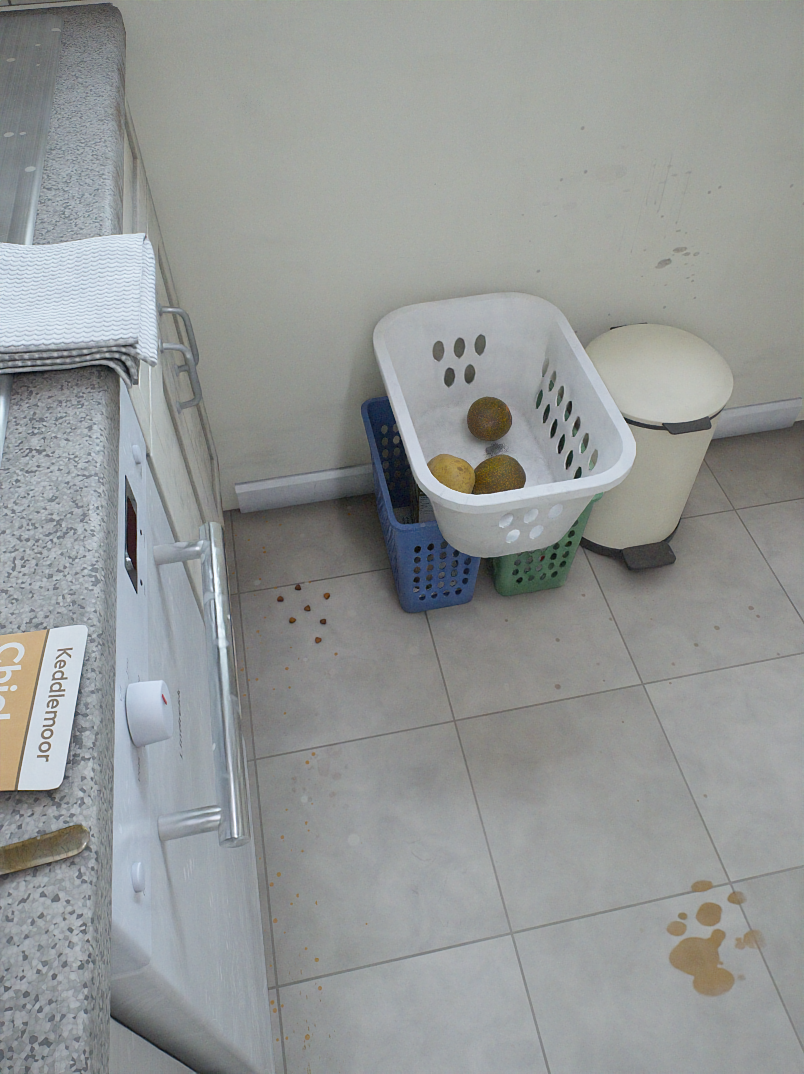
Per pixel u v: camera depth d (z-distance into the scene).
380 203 1.224
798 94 1.227
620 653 1.444
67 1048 0.300
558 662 1.433
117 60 0.870
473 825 1.255
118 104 0.811
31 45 0.877
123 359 0.541
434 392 1.424
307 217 1.217
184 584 0.875
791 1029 1.082
